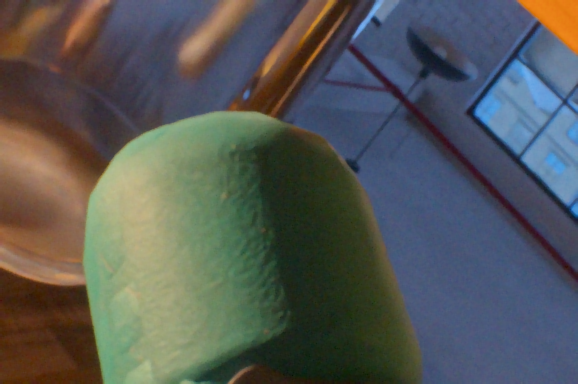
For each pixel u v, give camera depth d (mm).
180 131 76
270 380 65
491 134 7893
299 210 72
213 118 78
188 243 70
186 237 71
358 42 8382
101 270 75
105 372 74
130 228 73
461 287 6314
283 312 67
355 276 71
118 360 71
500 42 7775
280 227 71
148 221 73
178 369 67
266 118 78
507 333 6200
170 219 72
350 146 6992
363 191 80
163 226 72
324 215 73
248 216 71
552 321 6761
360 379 69
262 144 75
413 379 72
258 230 70
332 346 67
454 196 7442
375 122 7640
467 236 7006
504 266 6992
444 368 5405
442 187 7436
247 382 64
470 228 7151
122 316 71
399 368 70
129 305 71
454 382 5352
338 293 69
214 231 70
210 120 77
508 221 7724
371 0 803
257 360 66
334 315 68
